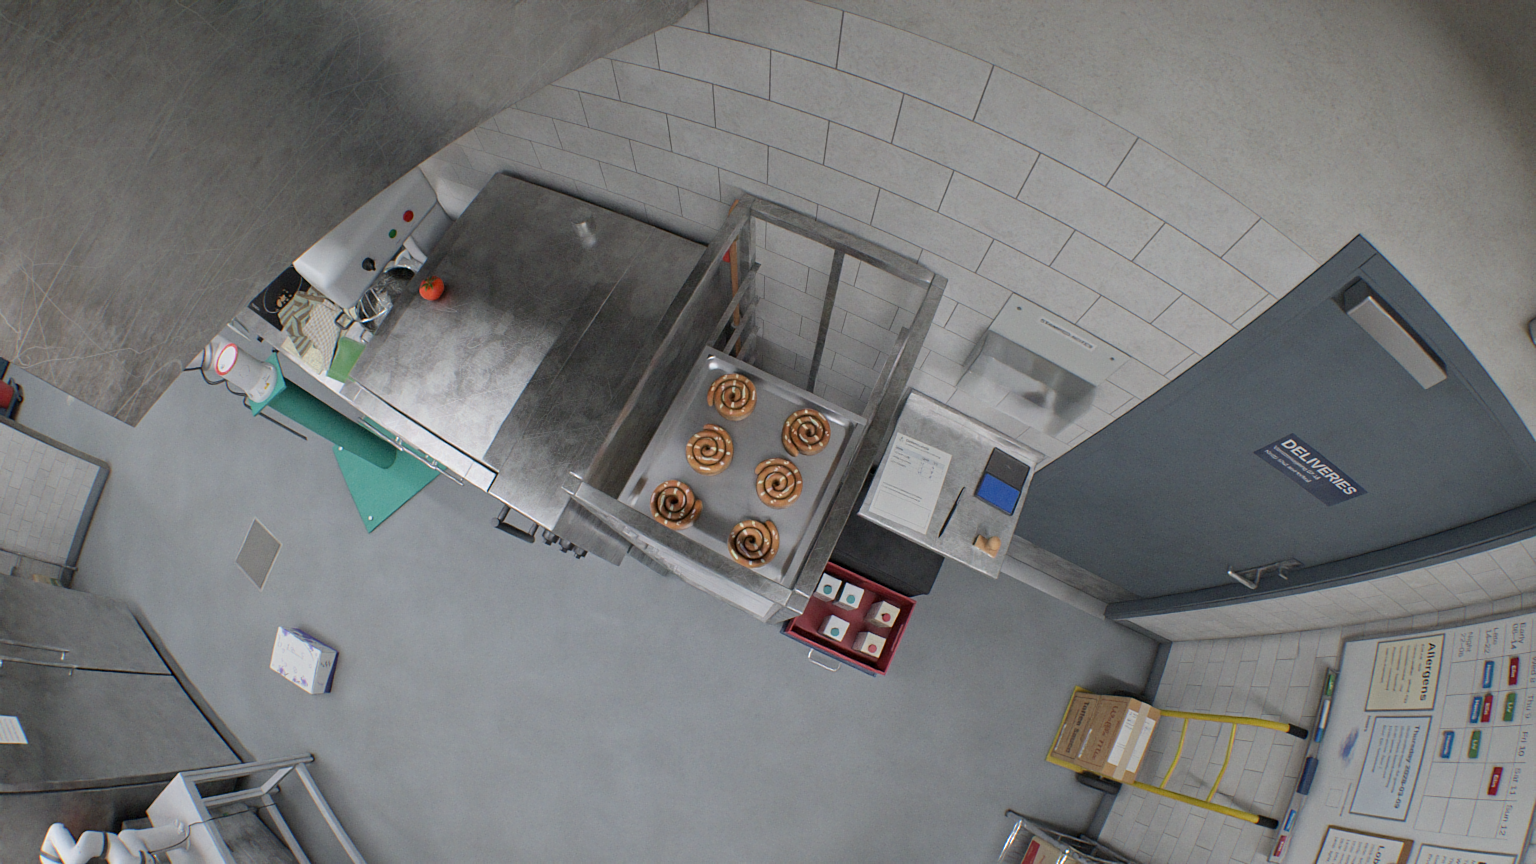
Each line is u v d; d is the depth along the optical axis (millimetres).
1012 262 883
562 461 1103
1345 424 733
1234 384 861
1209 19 379
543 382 1154
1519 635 489
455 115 396
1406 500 732
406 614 2297
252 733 2063
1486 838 340
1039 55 544
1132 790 1859
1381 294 470
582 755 2133
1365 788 799
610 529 1401
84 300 173
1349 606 1085
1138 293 779
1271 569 1279
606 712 2192
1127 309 822
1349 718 987
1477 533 583
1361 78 302
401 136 357
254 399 1610
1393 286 444
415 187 1245
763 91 809
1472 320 367
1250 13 342
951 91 658
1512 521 485
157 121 174
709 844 2021
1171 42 431
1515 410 368
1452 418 524
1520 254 250
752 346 1485
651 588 2352
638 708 2199
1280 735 1251
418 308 1216
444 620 2295
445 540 2405
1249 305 654
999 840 1993
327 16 241
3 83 74
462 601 2323
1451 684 664
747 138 922
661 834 2033
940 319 1125
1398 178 346
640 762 2129
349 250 1159
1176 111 498
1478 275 323
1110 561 1869
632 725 2177
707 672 2248
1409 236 381
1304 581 1156
